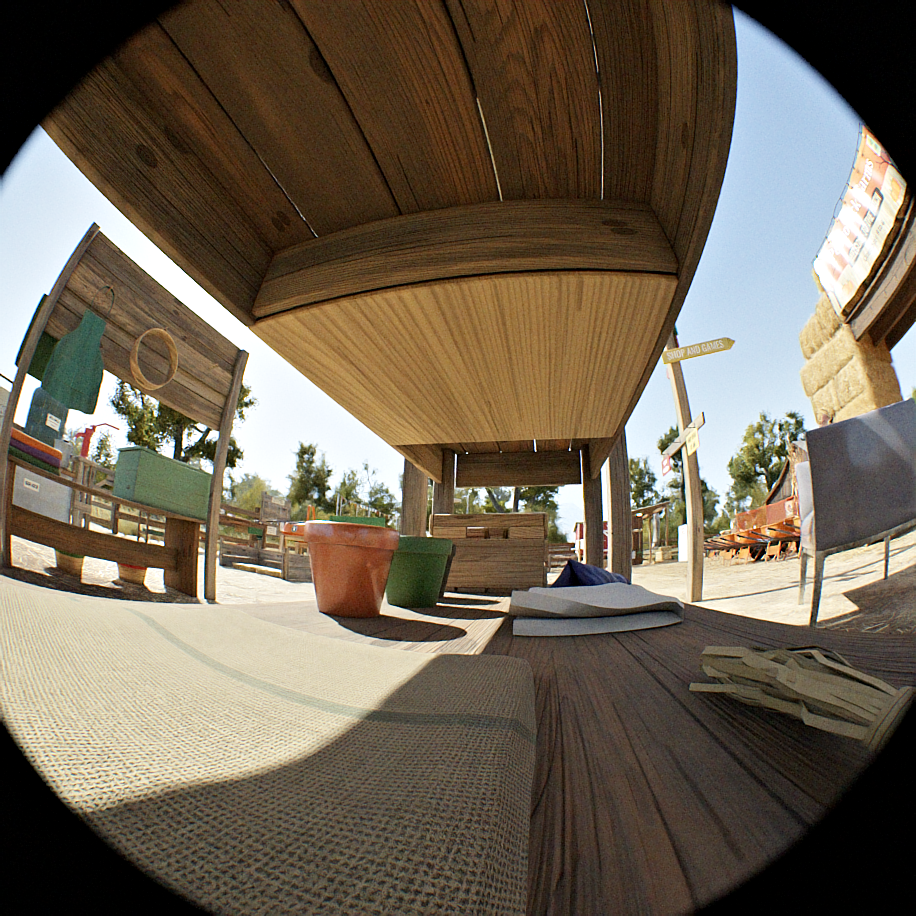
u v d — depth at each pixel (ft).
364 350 1.872
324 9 0.357
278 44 0.477
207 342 6.074
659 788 0.194
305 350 1.853
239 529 24.634
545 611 1.172
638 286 1.267
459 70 0.743
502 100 0.877
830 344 8.070
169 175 0.816
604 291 1.334
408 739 0.308
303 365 2.010
